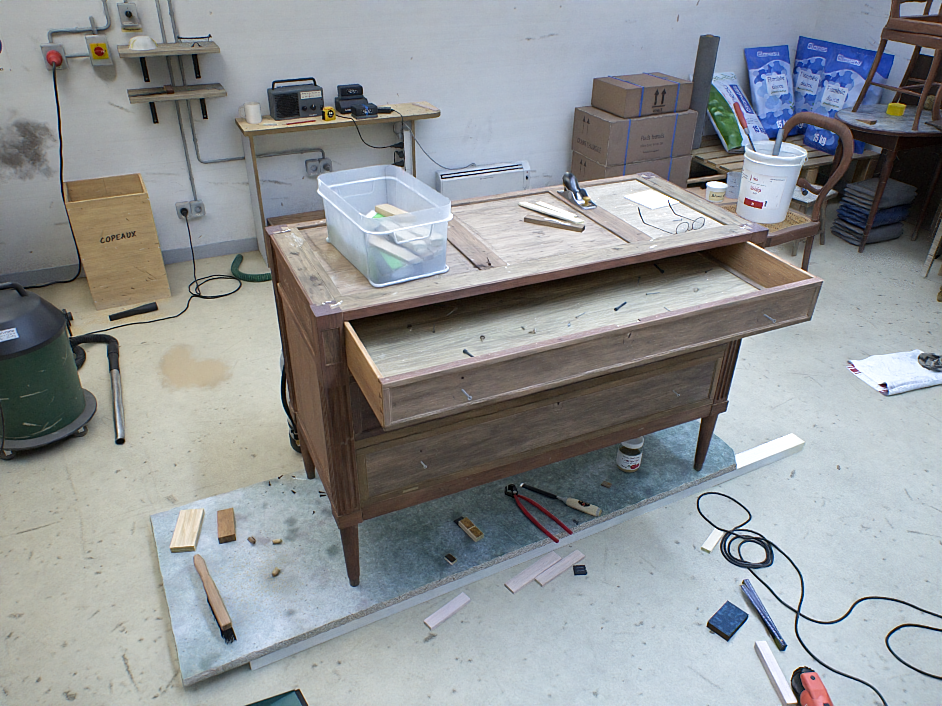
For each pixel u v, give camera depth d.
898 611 2.128
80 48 3.402
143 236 3.513
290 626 1.968
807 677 1.845
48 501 2.456
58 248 3.783
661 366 2.155
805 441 2.799
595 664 1.964
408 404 1.483
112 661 1.948
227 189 3.999
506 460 2.069
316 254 1.886
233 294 3.755
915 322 3.620
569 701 1.872
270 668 1.938
